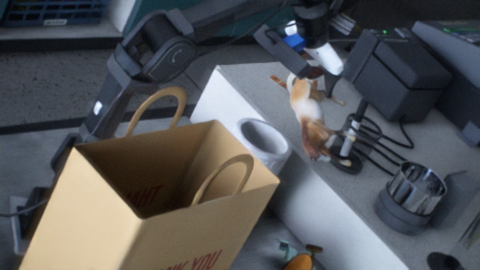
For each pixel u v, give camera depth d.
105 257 1.411
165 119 2.241
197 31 1.605
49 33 3.650
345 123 2.121
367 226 1.976
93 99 3.637
